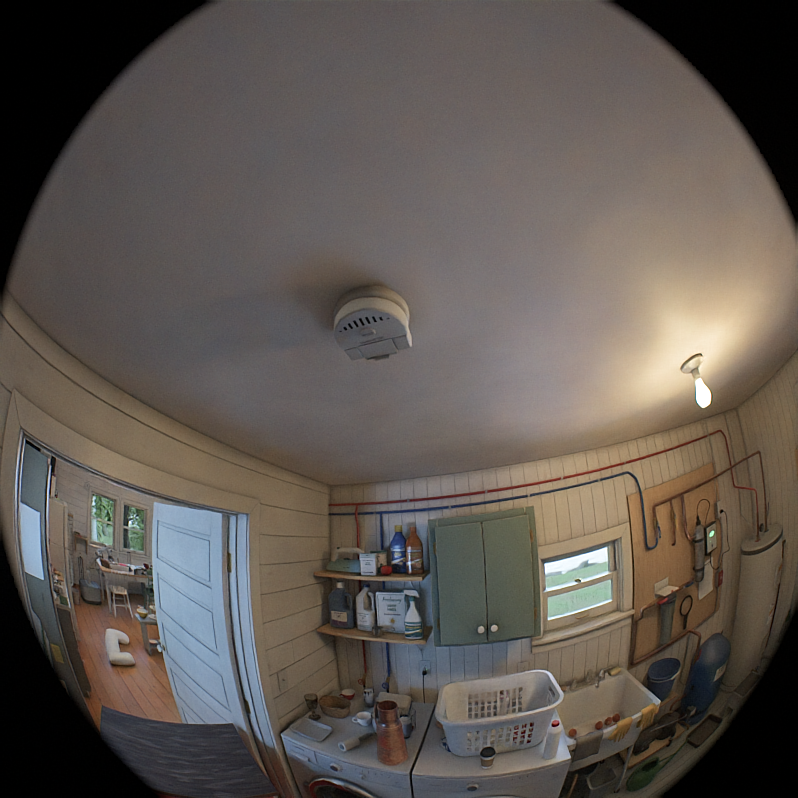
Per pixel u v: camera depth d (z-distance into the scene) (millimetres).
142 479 551
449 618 1124
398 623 1308
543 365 597
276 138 166
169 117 77
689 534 984
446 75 127
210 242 253
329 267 340
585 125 142
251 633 854
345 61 106
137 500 3694
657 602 898
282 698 840
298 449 1074
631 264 304
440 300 415
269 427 844
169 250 234
